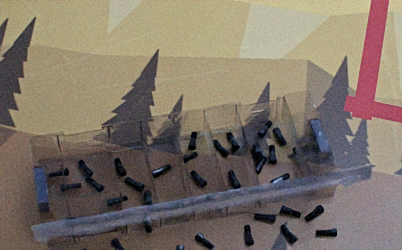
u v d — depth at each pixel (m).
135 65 1.314
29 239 1.142
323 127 1.248
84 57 1.323
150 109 1.266
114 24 1.362
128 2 1.389
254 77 1.301
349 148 1.227
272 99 1.277
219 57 1.323
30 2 1.390
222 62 1.317
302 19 1.368
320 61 1.319
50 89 1.287
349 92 1.285
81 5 1.385
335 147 1.228
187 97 1.279
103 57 1.323
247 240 1.132
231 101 1.275
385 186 1.191
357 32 1.353
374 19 1.369
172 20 1.367
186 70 1.308
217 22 1.364
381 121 1.254
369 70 1.309
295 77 1.301
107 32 1.352
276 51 1.330
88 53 1.327
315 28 1.358
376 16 1.373
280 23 1.363
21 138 1.236
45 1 1.391
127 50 1.331
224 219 1.161
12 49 1.332
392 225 1.155
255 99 1.277
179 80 1.297
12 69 1.309
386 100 1.276
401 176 1.200
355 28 1.358
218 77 1.301
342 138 1.237
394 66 1.314
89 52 1.329
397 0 1.394
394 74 1.305
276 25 1.361
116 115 1.260
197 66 1.313
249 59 1.321
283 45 1.337
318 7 1.384
